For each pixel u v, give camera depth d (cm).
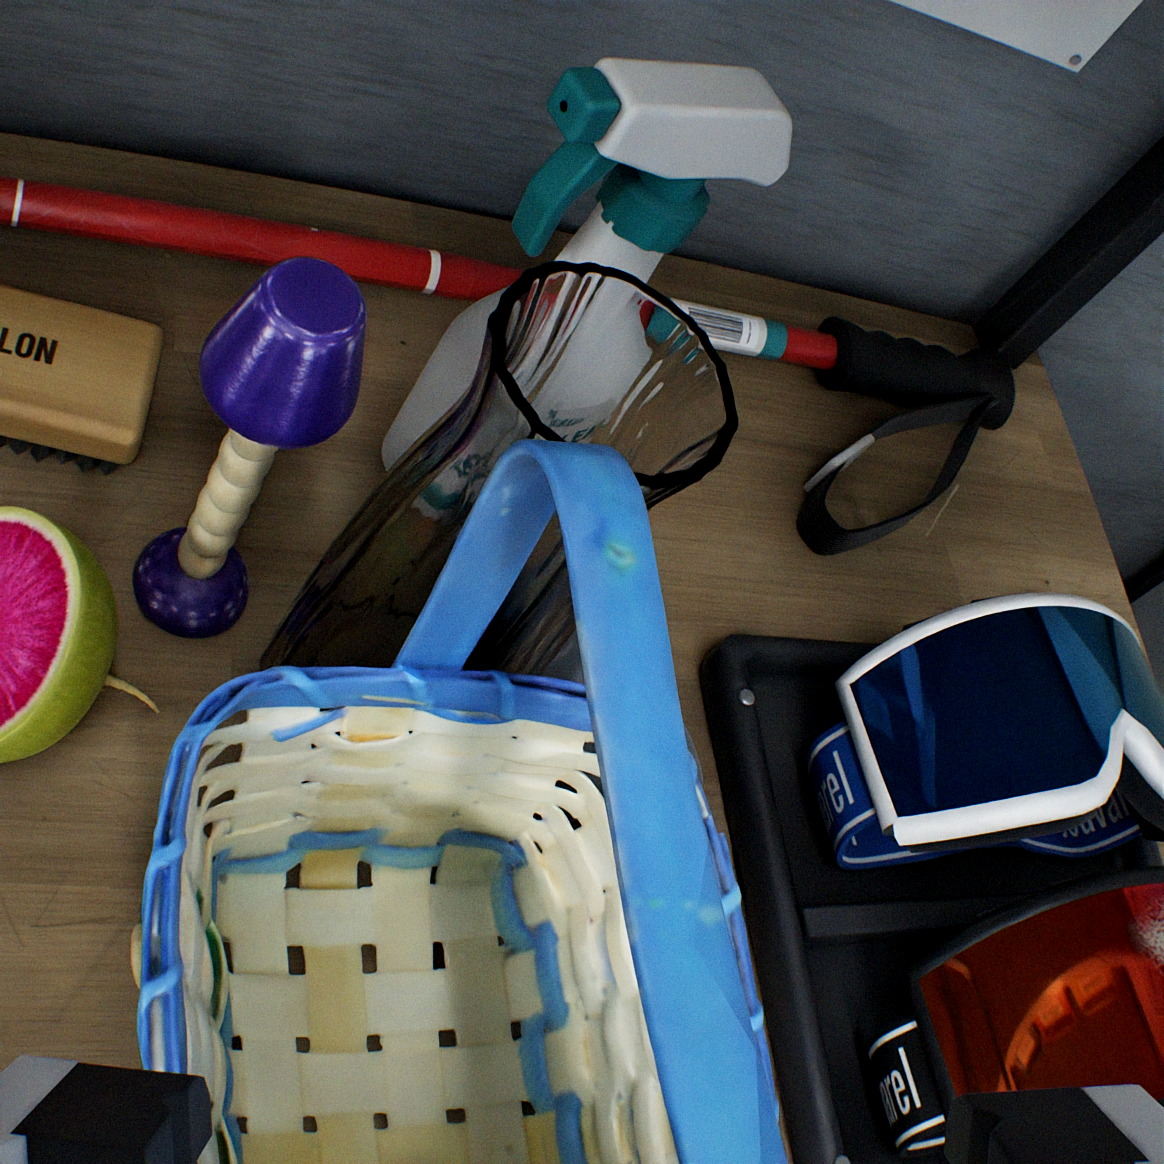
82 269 52.8
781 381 67.8
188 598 46.4
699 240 71.0
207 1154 32.4
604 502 27.1
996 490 71.4
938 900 53.4
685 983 23.3
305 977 43.1
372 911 44.8
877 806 49.6
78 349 47.0
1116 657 52.5
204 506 43.1
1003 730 49.0
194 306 54.3
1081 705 49.9
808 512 62.6
